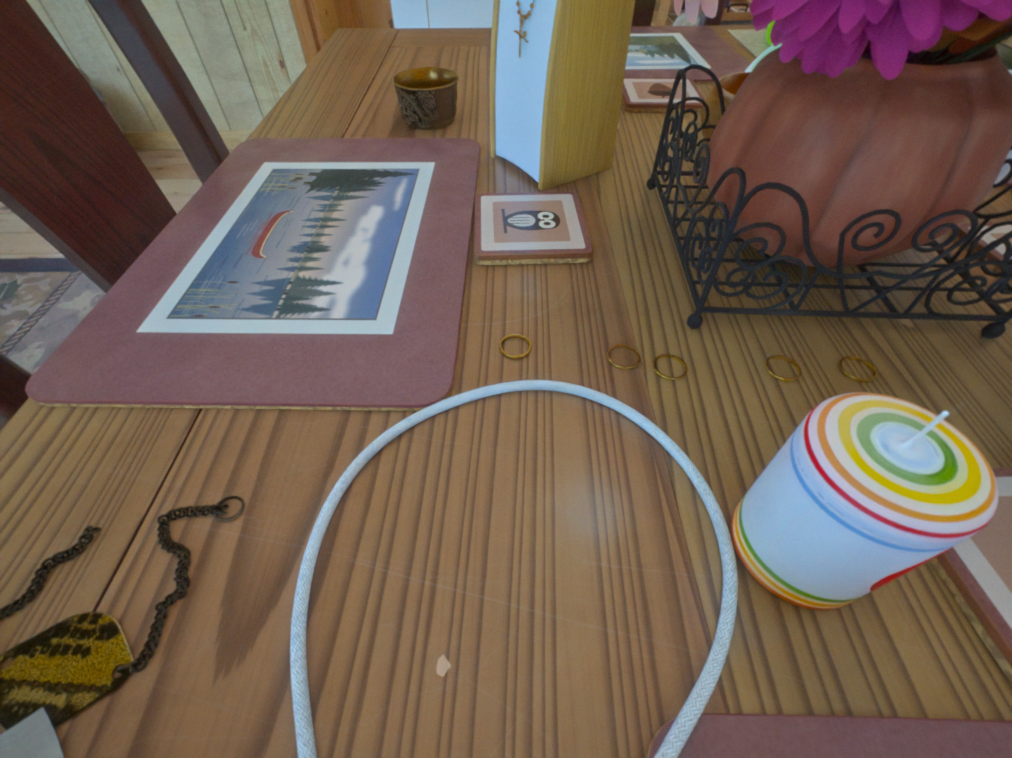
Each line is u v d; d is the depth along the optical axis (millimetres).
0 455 237
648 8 954
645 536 208
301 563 201
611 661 177
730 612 183
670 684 172
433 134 482
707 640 181
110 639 181
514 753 159
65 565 201
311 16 2029
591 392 254
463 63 629
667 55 629
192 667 176
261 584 195
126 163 443
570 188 408
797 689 171
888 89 231
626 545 206
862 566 154
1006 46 459
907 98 227
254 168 425
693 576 197
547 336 290
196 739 163
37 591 193
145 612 189
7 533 210
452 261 331
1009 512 205
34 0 1821
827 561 160
